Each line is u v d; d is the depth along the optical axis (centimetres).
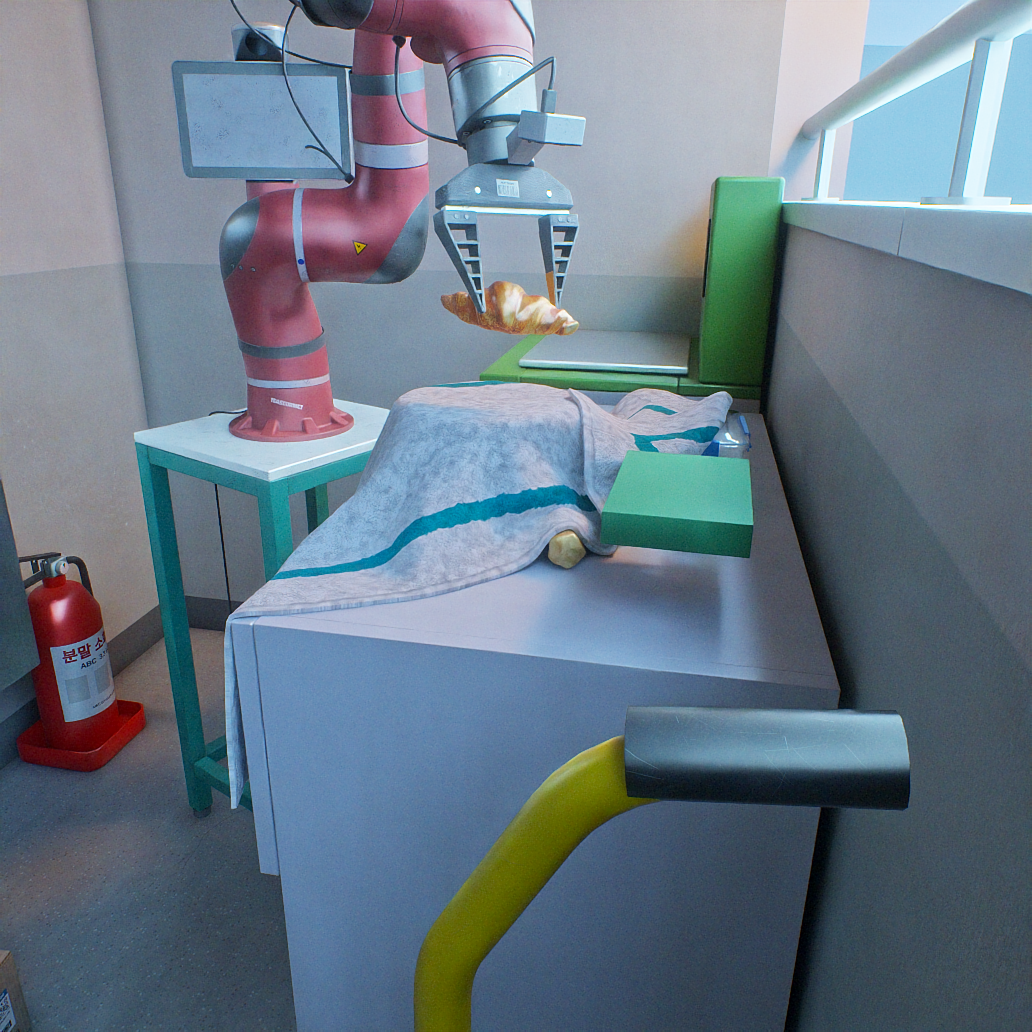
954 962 36.1
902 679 47.3
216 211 199.6
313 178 131.2
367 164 120.0
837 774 27.1
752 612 68.0
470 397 89.4
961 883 36.0
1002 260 34.3
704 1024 69.9
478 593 70.7
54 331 187.5
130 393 214.9
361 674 65.0
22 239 176.5
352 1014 78.1
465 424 78.5
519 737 64.0
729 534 61.8
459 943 33.3
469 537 75.0
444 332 198.3
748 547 61.8
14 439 178.7
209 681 215.8
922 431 47.3
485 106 74.5
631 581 73.2
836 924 58.5
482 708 63.8
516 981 72.5
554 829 30.4
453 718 64.6
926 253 45.7
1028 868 29.8
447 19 76.8
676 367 142.0
